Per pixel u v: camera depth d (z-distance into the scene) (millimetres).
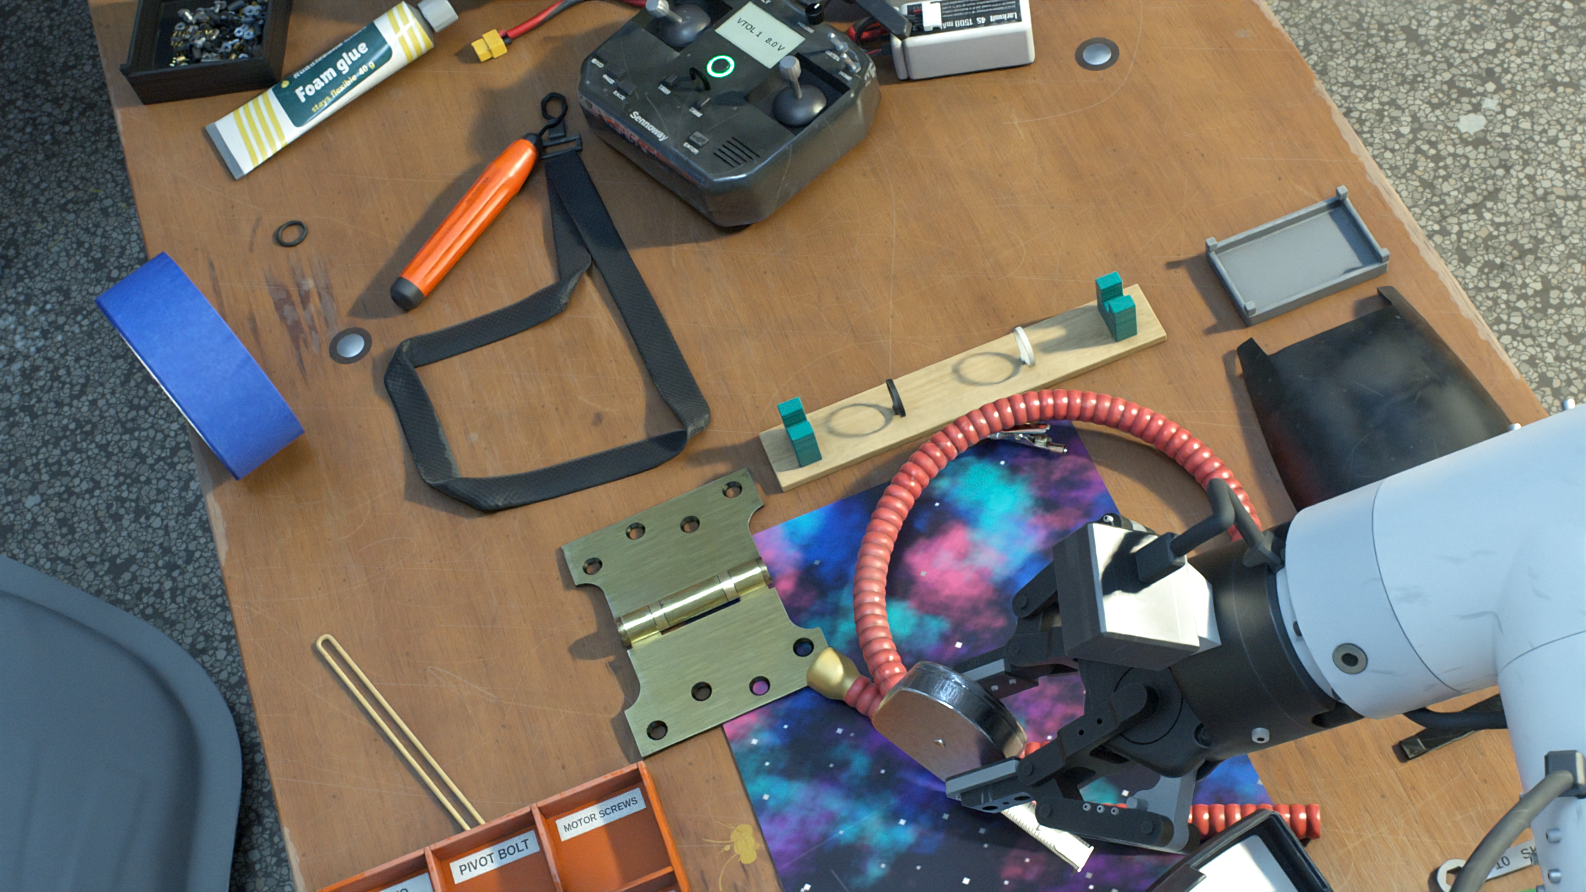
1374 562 702
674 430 1100
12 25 2417
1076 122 1161
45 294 2197
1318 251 1087
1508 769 934
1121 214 1124
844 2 1235
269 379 1163
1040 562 1024
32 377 2142
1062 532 1030
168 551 2003
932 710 839
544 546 1077
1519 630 667
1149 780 958
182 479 2044
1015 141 1161
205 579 1980
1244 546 754
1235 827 888
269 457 1102
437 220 1201
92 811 1660
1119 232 1118
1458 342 1049
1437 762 941
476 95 1246
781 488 1067
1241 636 735
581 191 1190
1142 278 1100
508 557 1077
